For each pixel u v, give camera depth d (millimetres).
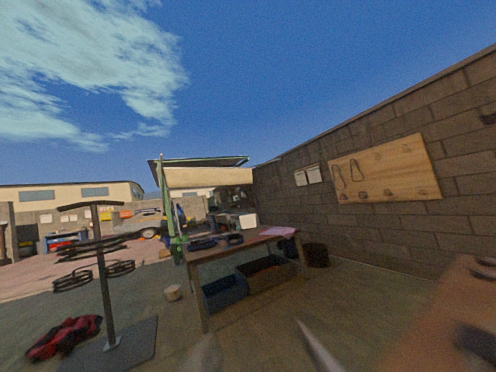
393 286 1382
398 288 1347
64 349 1143
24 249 5707
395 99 1390
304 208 2536
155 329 1230
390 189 1524
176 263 2665
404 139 1384
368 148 1643
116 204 1278
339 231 2072
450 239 1256
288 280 1710
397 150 1435
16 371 1030
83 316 1392
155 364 955
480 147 1076
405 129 1381
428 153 1286
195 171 2988
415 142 1328
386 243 1637
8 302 2081
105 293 1154
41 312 1721
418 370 225
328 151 2031
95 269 3034
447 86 1154
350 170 1816
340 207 2009
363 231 1814
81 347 1147
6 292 2447
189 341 1086
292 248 2279
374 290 1362
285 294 1471
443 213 1267
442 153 1223
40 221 6065
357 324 1045
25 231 5852
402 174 1431
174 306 1511
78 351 1115
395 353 252
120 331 1258
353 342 927
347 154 1834
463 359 231
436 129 1230
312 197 2365
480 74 1034
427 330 283
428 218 1344
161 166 2608
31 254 5670
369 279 1533
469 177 1133
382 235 1657
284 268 1723
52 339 1223
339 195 1977
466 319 294
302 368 824
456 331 252
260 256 2559
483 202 1099
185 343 1074
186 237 3154
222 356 947
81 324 1255
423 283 1369
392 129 1456
